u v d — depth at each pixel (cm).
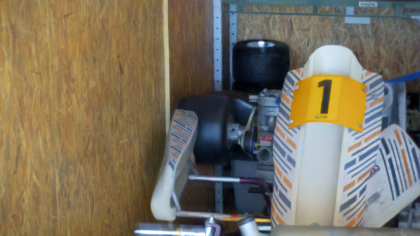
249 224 221.9
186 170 383.7
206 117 402.8
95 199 326.6
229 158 414.6
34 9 268.6
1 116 250.9
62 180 295.5
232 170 507.1
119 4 342.8
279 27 521.1
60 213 295.1
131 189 367.3
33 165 272.9
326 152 288.2
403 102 369.3
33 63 269.6
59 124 290.9
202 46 464.7
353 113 290.2
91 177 321.6
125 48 352.0
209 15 476.2
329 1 470.0
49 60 280.9
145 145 383.4
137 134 371.9
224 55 515.2
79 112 307.5
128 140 360.7
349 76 302.6
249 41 508.9
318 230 219.8
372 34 512.3
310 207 278.1
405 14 506.3
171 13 406.8
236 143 495.2
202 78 467.8
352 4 468.1
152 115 391.5
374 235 217.9
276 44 501.7
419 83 513.7
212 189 501.6
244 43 504.5
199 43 458.4
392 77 515.8
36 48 271.2
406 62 512.3
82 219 314.8
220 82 490.6
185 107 406.7
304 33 519.2
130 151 363.8
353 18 505.4
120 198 354.2
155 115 395.9
